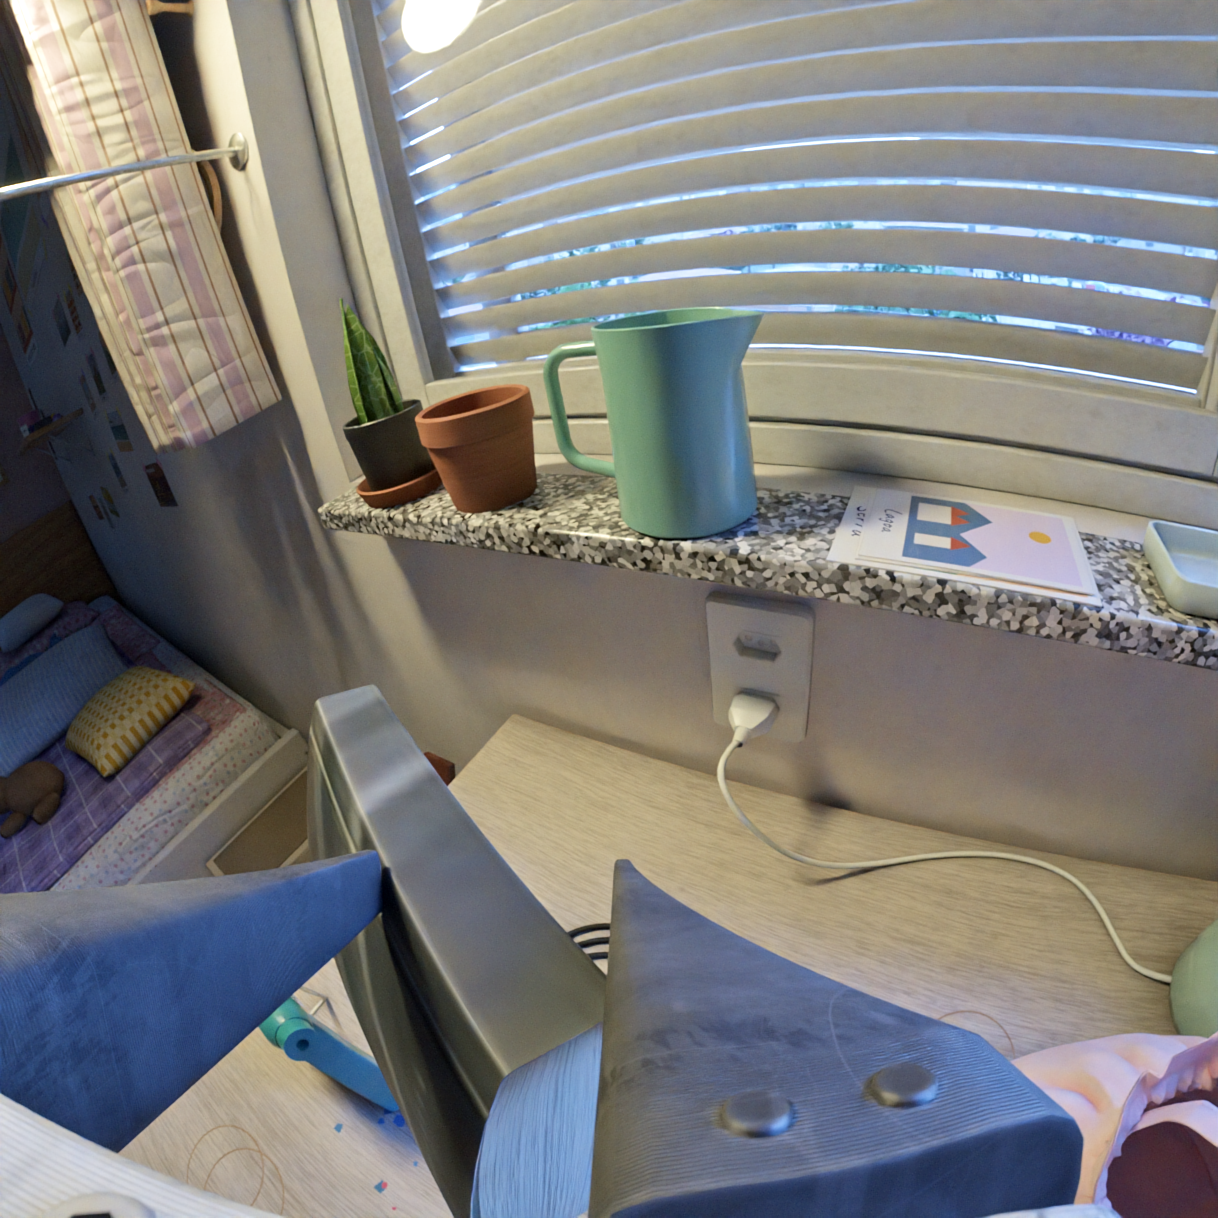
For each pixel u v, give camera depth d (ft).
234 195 1.362
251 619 3.294
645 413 0.963
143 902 0.182
